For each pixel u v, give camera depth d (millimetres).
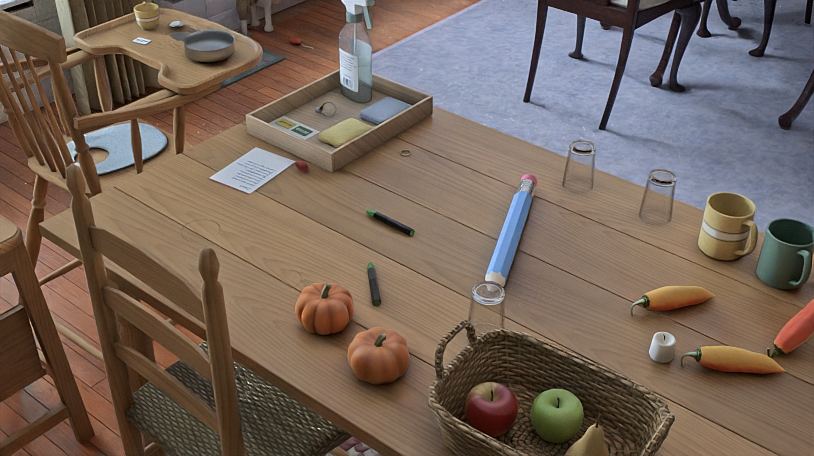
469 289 1663
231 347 1539
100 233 1564
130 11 3682
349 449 2337
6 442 2172
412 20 4473
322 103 2199
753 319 1607
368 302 1631
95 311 1688
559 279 1689
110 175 2303
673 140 3576
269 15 4314
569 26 4418
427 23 4447
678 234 1804
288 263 1717
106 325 1703
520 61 4111
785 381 1488
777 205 3229
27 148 2344
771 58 4165
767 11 4069
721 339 1565
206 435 1769
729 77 4010
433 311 1614
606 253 1753
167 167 1976
